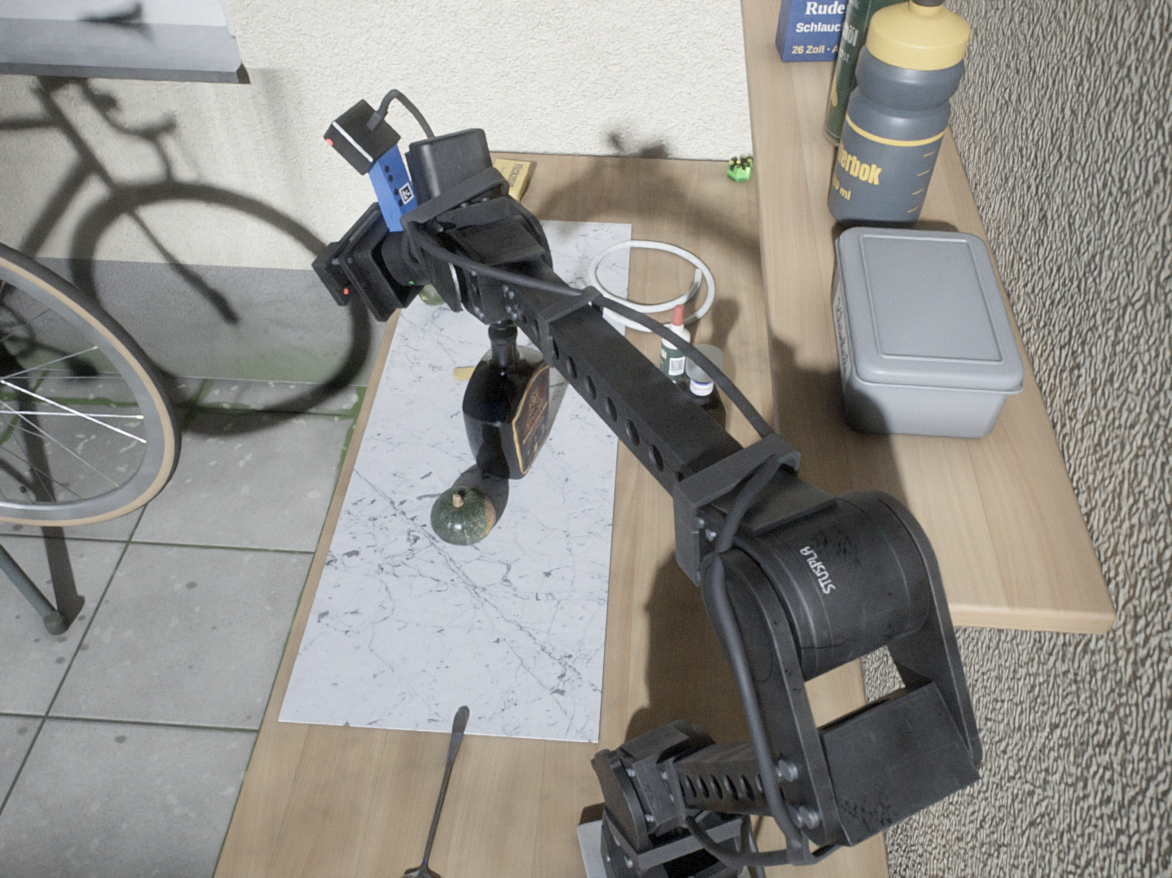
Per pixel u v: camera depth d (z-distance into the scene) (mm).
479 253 681
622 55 1755
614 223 1542
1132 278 559
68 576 2037
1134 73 570
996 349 608
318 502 2170
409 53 1780
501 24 1729
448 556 1112
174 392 2400
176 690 1863
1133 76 571
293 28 1762
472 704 989
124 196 2054
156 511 2152
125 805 1715
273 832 907
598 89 1805
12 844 1671
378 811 920
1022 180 729
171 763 1767
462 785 937
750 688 410
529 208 1574
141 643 1931
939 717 433
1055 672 630
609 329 603
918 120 712
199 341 2344
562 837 904
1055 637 633
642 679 1012
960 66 699
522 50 1761
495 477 1191
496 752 959
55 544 2092
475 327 1375
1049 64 692
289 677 1013
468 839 903
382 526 1140
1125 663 544
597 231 1527
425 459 1210
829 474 619
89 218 2102
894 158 732
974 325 624
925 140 723
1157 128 541
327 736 970
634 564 1109
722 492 451
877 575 404
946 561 575
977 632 770
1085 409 608
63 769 1759
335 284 826
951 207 815
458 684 1004
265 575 2039
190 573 2043
